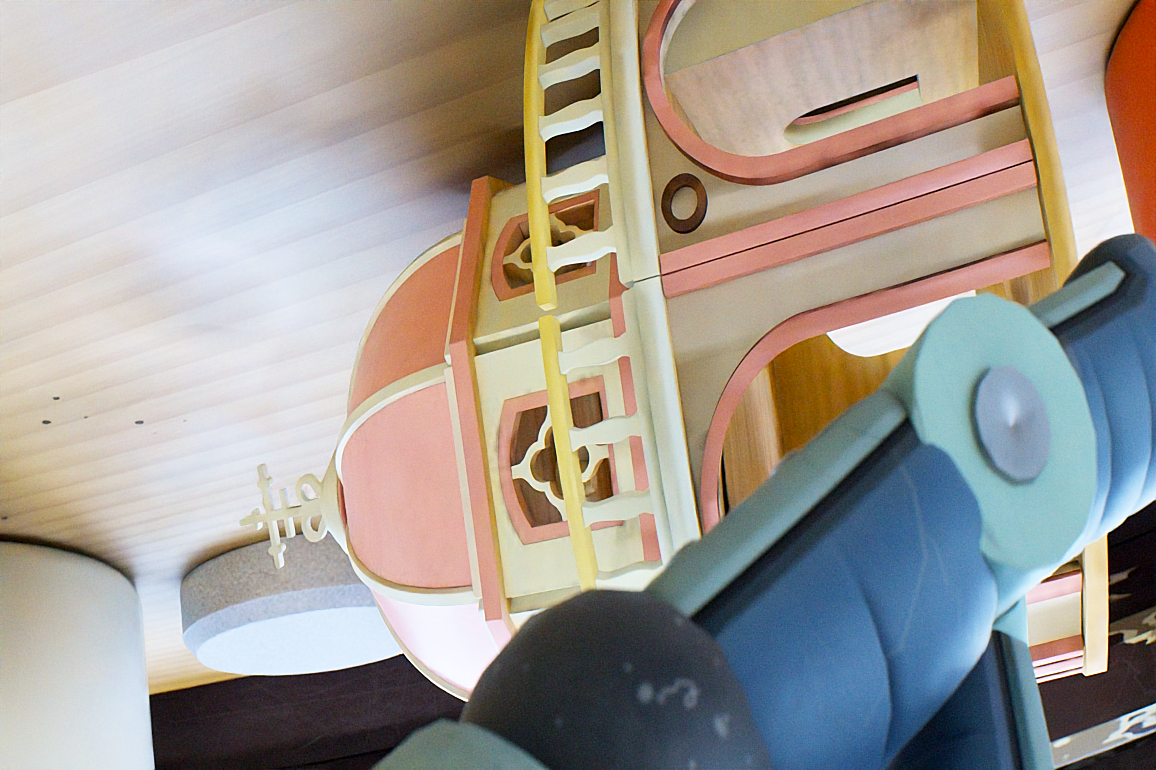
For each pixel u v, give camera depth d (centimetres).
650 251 14.3
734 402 13.6
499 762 5.3
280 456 33.3
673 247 14.3
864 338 29.0
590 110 15.5
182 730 65.1
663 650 5.4
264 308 26.0
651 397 14.1
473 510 17.7
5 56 18.8
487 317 18.1
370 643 43.2
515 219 19.1
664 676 5.3
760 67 16.3
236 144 20.9
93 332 26.7
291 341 27.4
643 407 14.3
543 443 17.3
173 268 24.5
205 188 22.1
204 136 20.7
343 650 43.9
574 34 16.7
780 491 5.8
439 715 57.6
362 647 43.7
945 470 5.6
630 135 14.8
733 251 13.6
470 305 18.2
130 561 40.9
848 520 5.6
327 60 19.1
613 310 16.3
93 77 19.3
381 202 22.6
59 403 29.7
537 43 16.8
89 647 37.9
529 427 19.5
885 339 29.1
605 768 5.2
